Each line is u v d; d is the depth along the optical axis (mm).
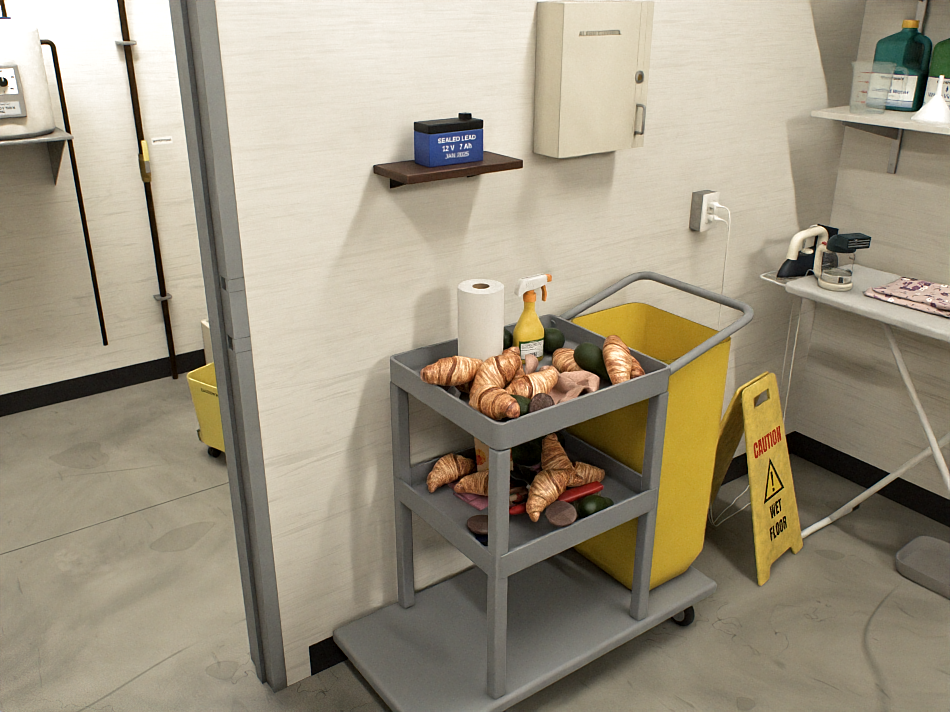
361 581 2409
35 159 3583
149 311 4066
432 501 2258
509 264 2352
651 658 2477
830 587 2770
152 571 2832
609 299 2628
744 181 2822
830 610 2669
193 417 3829
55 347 3870
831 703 2325
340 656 2450
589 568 2592
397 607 2428
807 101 2879
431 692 2139
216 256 1912
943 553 2916
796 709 2305
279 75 1817
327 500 2249
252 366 1994
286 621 2299
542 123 2215
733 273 2946
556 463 2227
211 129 1767
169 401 3973
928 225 2895
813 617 2639
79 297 3861
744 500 3233
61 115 3587
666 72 2463
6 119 3145
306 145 1902
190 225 4048
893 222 2990
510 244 2331
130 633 2564
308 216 1959
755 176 2847
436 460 2348
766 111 2773
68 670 2426
